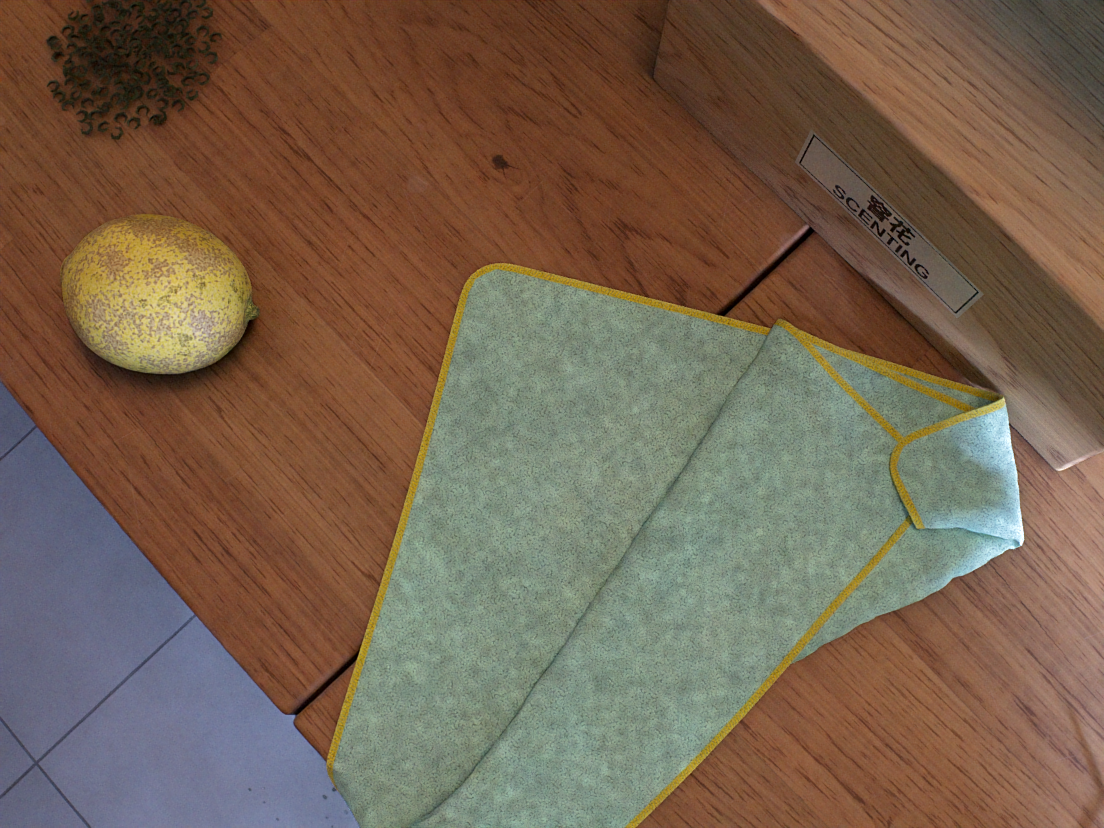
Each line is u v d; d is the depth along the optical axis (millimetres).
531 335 589
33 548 1306
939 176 482
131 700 1273
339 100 616
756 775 547
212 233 597
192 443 572
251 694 1281
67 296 528
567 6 634
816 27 489
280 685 548
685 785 545
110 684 1276
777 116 554
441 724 545
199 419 575
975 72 488
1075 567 575
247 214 600
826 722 554
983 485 567
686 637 554
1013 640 566
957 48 490
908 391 588
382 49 624
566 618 558
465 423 577
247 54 621
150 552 559
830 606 555
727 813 542
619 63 627
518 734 531
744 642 554
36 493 1320
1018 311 511
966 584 571
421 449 574
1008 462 572
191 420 574
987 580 572
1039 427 568
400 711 545
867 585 560
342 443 575
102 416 573
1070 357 503
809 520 569
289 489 569
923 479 571
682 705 543
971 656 563
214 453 571
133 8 619
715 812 542
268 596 557
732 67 552
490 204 606
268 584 558
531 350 587
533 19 631
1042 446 579
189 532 562
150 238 523
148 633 1291
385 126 614
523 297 593
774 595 560
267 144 609
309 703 566
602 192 610
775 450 573
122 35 617
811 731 552
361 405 579
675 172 614
